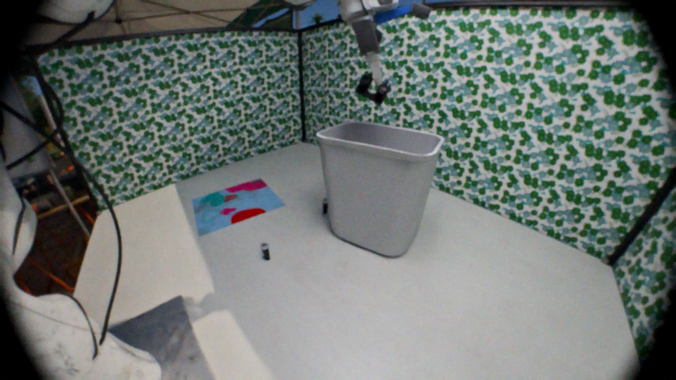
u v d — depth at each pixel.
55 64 0.458
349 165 0.513
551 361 0.273
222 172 1.095
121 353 0.216
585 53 0.364
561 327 0.325
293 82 1.283
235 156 1.203
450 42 0.643
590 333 0.294
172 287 0.462
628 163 0.362
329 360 0.346
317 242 0.645
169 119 0.873
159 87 0.784
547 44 0.427
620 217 0.403
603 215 0.441
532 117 0.541
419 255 0.586
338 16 0.421
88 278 0.430
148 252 0.560
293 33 1.141
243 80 1.067
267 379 0.306
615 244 0.424
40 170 0.750
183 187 0.953
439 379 0.296
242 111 1.135
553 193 0.554
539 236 0.604
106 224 0.665
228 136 1.131
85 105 0.582
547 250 0.541
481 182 0.753
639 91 0.301
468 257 0.563
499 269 0.508
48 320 0.129
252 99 1.148
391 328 0.402
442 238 0.642
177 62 0.797
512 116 0.590
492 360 0.306
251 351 0.351
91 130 0.629
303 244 0.637
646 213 0.340
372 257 0.589
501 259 0.539
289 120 1.370
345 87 1.086
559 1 0.351
